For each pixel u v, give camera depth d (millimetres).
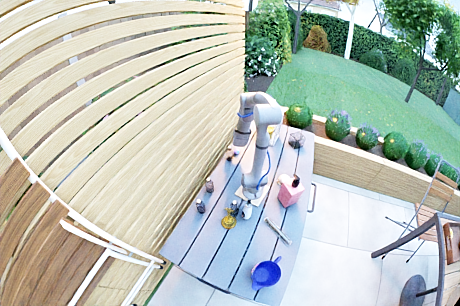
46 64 158
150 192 592
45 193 168
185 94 632
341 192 1312
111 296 402
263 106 442
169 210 767
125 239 491
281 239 599
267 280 471
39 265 119
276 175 862
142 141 494
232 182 841
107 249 339
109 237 347
